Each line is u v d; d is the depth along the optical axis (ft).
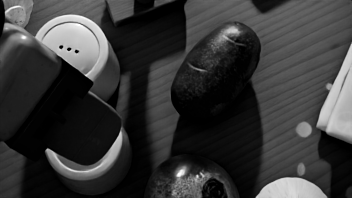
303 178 2.279
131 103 2.329
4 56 1.509
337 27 2.364
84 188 2.155
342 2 2.378
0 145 2.311
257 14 2.375
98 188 2.176
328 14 2.372
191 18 2.376
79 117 1.724
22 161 2.301
